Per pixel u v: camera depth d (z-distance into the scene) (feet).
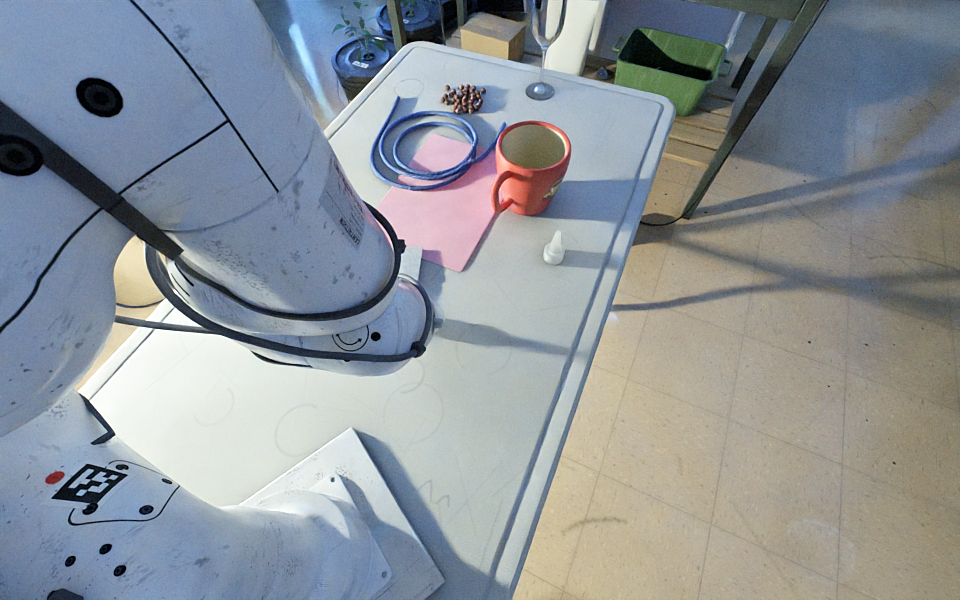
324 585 1.185
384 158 2.432
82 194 0.332
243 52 0.386
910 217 5.228
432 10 6.336
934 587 3.348
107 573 0.634
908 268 4.854
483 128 2.580
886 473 3.773
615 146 2.470
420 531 1.495
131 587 0.631
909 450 3.865
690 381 4.246
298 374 1.804
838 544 3.510
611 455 3.909
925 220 5.198
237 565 0.778
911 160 5.720
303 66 7.210
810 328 4.505
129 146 0.341
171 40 0.335
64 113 0.300
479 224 2.191
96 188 0.333
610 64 5.672
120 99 0.321
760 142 5.974
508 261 2.074
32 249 0.313
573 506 3.704
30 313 0.314
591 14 4.896
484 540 1.476
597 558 3.504
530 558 3.516
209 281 0.662
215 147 0.397
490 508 1.526
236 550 0.785
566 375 1.777
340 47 5.845
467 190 2.315
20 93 0.281
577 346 1.842
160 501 0.743
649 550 3.523
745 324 4.549
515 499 1.539
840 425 3.993
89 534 0.664
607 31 5.718
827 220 5.237
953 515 3.595
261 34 0.411
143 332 1.926
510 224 2.192
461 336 1.875
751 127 6.138
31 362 0.327
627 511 3.673
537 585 3.421
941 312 4.561
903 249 4.989
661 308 4.673
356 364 0.974
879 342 4.405
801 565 3.443
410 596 1.375
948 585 3.352
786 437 3.950
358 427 1.684
